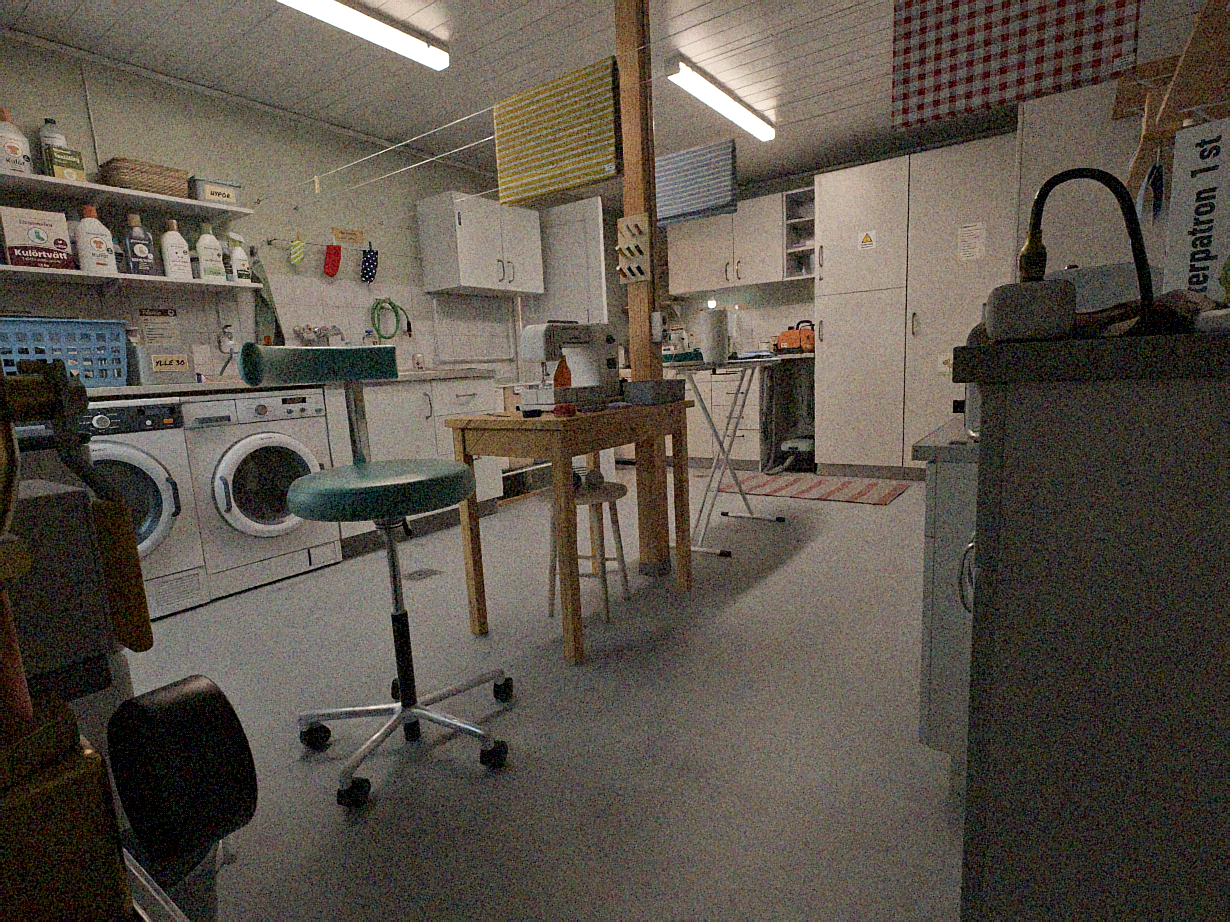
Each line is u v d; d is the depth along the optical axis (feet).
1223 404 1.426
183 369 8.131
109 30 8.209
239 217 9.964
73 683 0.861
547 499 7.086
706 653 6.305
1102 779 1.675
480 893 3.539
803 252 15.872
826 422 14.890
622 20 7.615
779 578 8.338
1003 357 1.628
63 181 7.929
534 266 14.483
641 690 5.655
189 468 8.246
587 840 3.894
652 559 8.617
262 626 7.624
